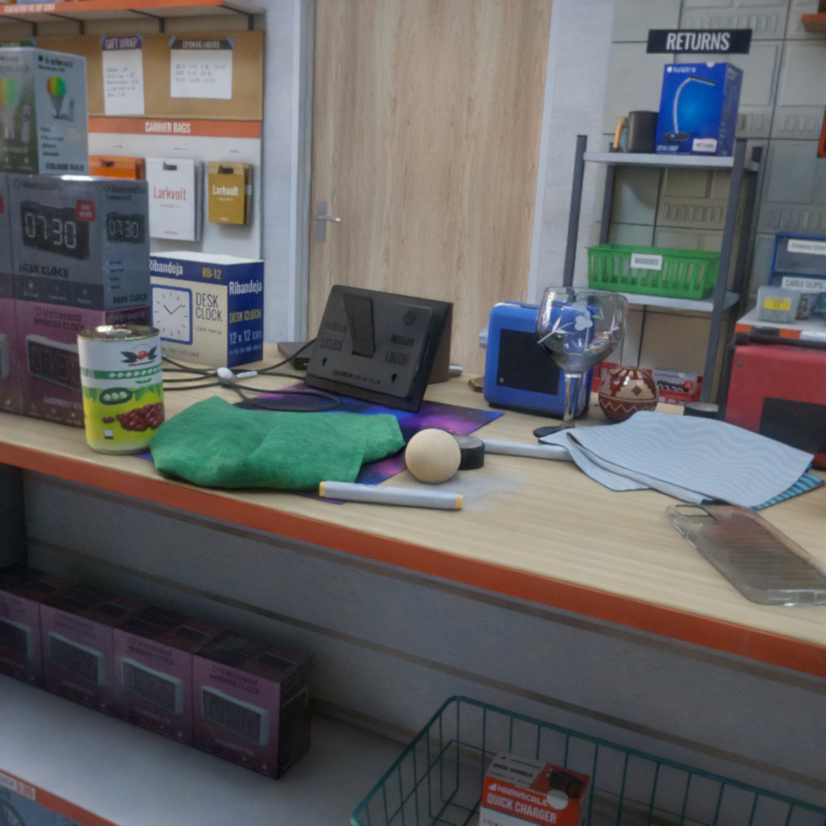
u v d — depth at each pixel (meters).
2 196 0.898
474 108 3.101
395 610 1.054
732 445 0.908
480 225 3.178
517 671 0.996
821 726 0.857
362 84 3.273
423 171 3.234
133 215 0.890
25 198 0.886
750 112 2.636
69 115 0.888
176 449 0.790
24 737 1.059
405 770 1.038
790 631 0.570
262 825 0.938
